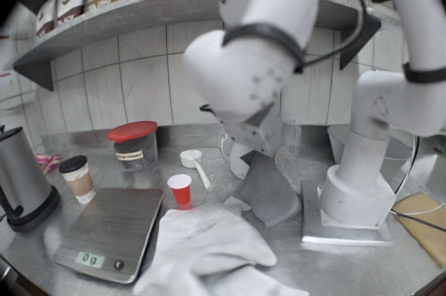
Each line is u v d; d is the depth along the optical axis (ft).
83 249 0.728
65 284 0.551
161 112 2.099
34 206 0.862
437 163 1.910
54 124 2.104
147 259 0.830
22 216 0.755
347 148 0.927
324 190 1.085
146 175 1.631
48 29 1.134
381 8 1.396
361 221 0.893
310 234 0.933
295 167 1.747
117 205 1.110
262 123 0.794
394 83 0.545
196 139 2.187
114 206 1.097
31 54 1.019
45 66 1.570
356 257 0.778
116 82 1.907
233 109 0.567
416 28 0.279
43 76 1.578
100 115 2.086
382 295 0.523
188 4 1.127
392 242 0.757
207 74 0.544
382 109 0.641
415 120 0.464
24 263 0.529
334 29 1.582
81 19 0.897
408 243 0.746
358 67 1.813
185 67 0.632
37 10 1.035
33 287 1.039
